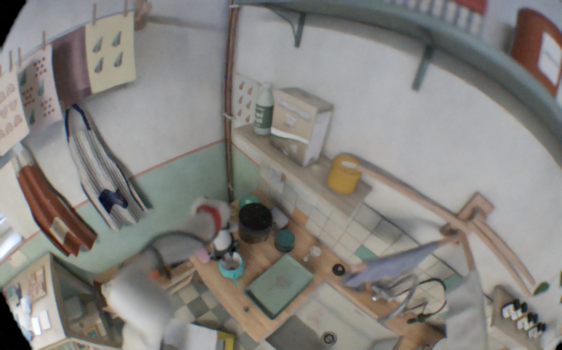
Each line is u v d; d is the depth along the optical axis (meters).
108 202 0.779
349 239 0.872
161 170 1.057
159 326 0.165
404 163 0.570
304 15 0.571
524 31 0.096
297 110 0.611
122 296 0.156
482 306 0.235
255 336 0.603
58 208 0.468
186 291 1.337
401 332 0.645
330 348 0.764
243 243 0.949
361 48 0.511
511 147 0.294
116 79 0.402
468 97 0.352
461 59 0.313
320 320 0.900
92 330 0.506
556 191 0.172
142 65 0.646
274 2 0.415
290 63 0.722
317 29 0.575
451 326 0.292
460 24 0.179
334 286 0.868
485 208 0.385
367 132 0.625
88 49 0.261
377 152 0.627
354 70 0.562
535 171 0.239
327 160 0.771
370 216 0.737
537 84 0.103
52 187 0.443
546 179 0.206
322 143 0.708
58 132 0.410
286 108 0.643
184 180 1.251
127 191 0.882
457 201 0.470
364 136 0.639
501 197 0.349
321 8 0.402
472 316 0.247
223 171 1.518
